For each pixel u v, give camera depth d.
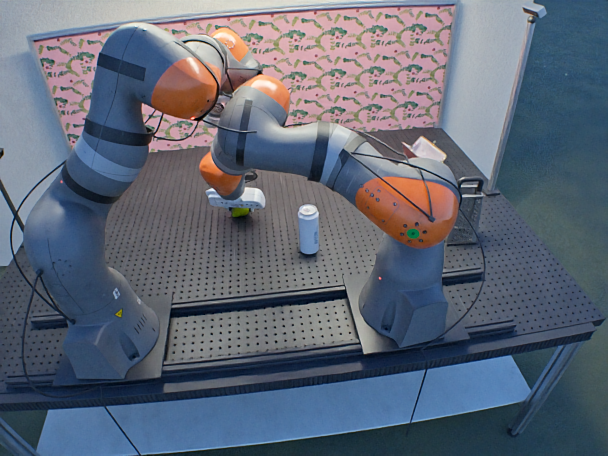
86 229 0.823
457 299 1.200
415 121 2.096
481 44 1.917
